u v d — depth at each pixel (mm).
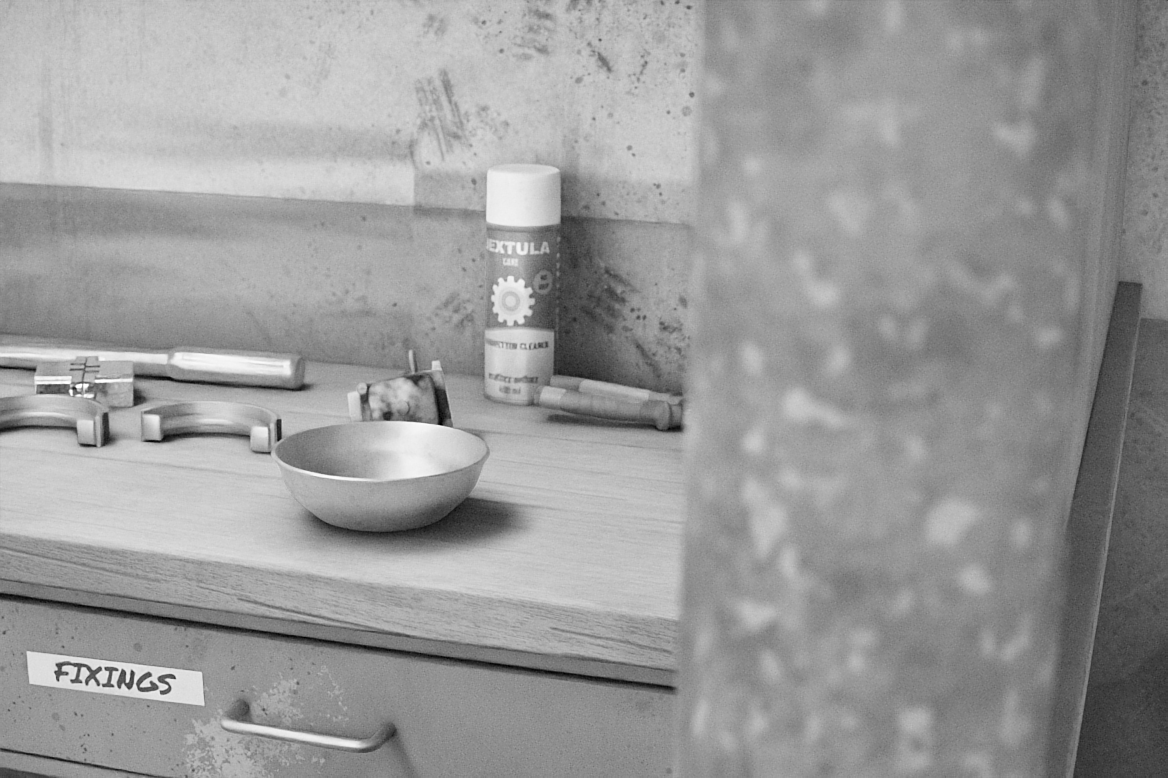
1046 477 284
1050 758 721
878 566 278
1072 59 268
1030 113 266
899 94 262
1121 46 1229
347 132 1828
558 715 1302
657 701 1279
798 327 274
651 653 1248
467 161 1800
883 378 272
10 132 1933
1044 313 276
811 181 268
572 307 1805
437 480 1347
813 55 264
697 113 287
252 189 1870
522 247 1698
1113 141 1210
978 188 266
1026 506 283
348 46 1807
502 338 1722
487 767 1327
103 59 1884
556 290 1728
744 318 280
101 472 1510
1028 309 274
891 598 279
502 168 1710
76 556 1359
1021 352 275
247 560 1321
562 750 1307
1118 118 1279
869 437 274
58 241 1946
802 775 289
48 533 1365
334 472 1455
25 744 1438
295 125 1841
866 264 269
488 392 1747
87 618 1394
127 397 1699
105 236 1929
